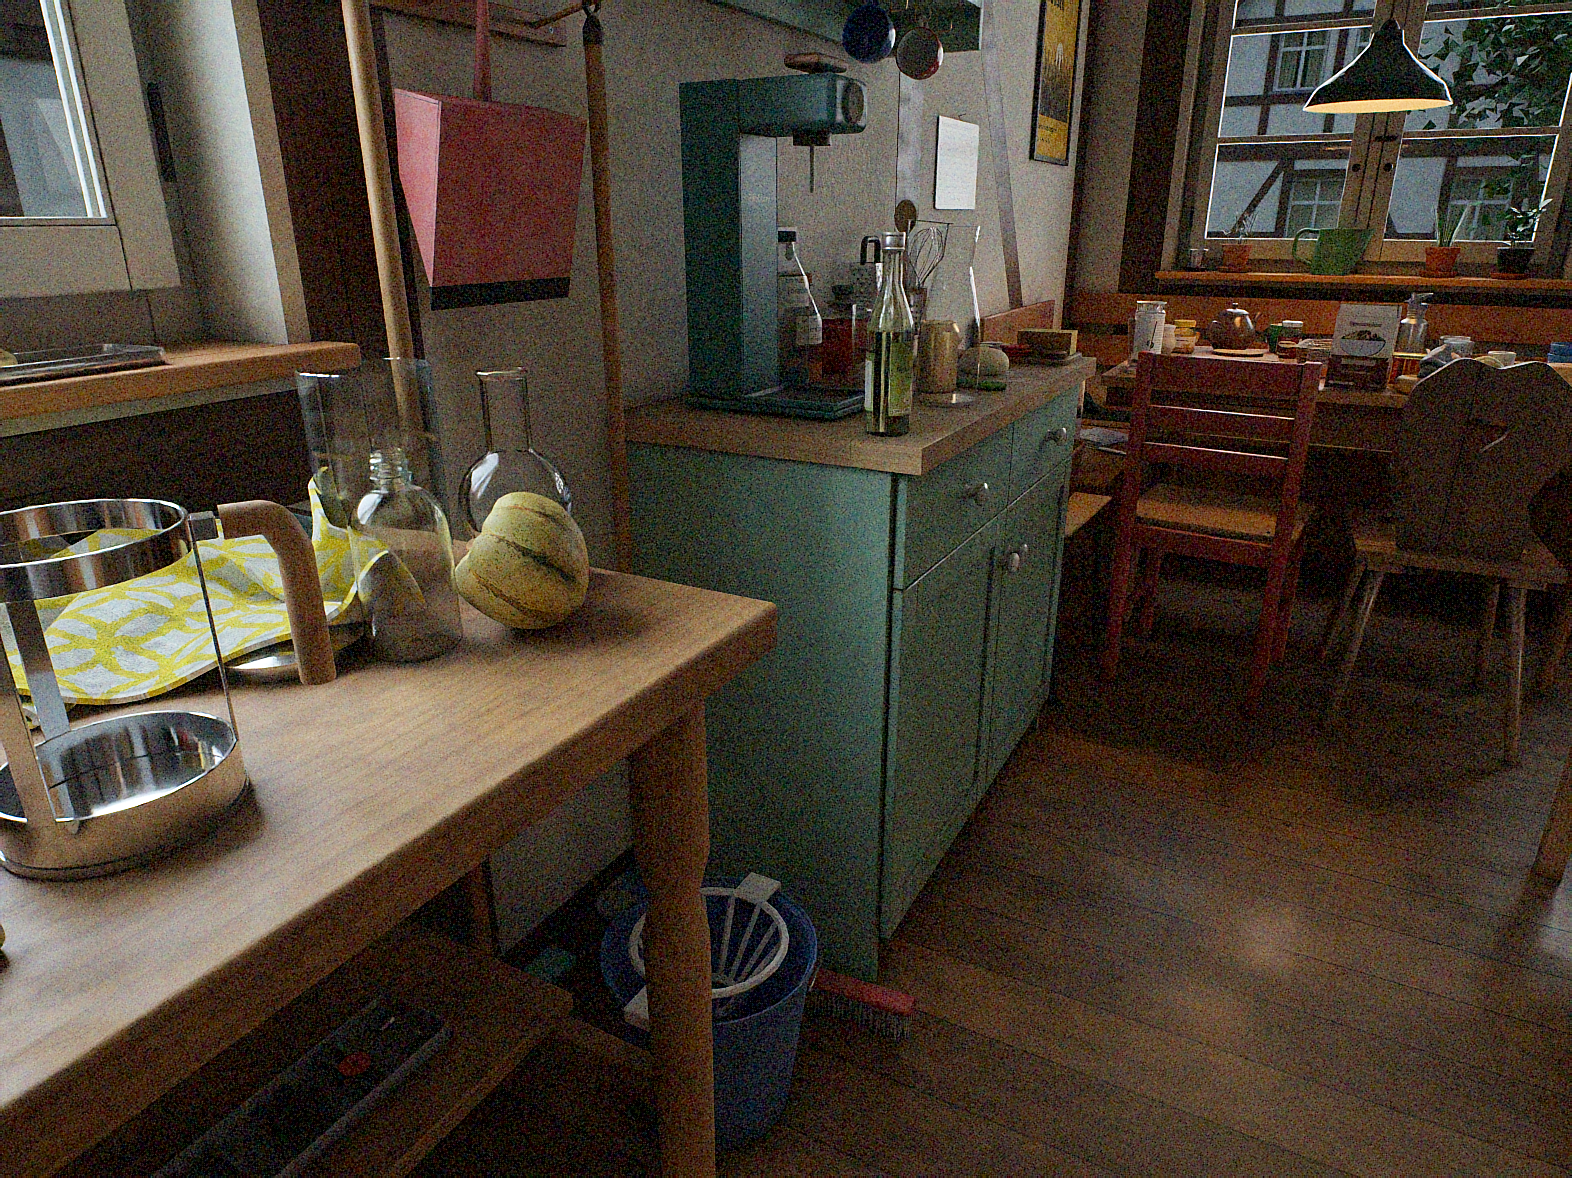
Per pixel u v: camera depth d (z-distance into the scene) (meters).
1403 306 3.311
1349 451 3.175
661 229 1.508
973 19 1.934
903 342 1.266
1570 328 3.116
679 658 0.648
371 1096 0.809
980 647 1.760
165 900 0.417
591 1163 1.279
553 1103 1.366
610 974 1.292
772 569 1.421
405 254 1.106
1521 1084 1.388
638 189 1.445
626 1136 1.317
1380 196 3.333
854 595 1.368
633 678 0.620
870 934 1.544
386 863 0.445
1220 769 2.195
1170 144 3.534
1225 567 3.473
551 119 1.084
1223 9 3.383
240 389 0.965
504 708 0.582
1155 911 1.744
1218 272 3.541
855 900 1.538
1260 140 3.454
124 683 0.597
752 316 1.464
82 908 0.412
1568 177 3.116
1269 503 2.572
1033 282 3.337
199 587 0.709
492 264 1.093
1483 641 2.492
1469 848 1.914
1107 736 2.338
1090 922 1.718
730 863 1.645
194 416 0.928
